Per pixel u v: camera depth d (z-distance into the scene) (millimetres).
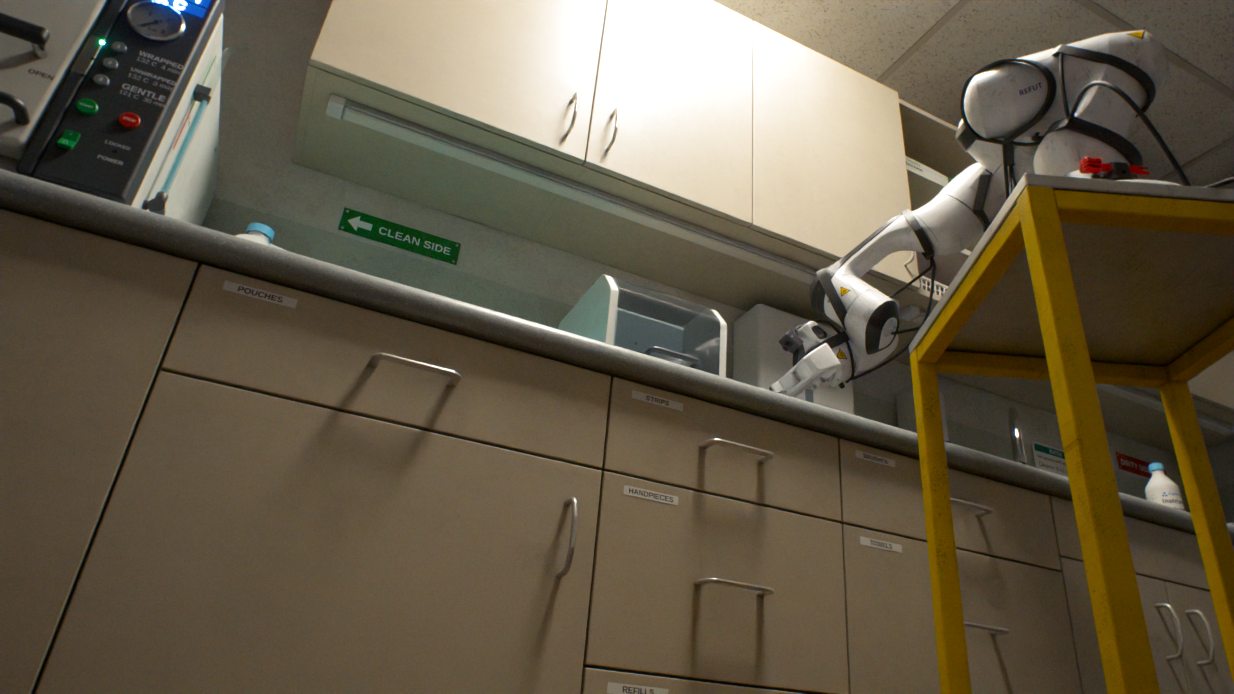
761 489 1205
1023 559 1404
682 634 1054
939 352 1059
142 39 1053
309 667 844
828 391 1990
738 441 1220
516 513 1016
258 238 1378
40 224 893
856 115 2163
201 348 920
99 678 760
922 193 2325
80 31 1018
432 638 912
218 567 842
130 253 925
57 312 866
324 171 1734
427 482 980
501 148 1633
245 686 811
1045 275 741
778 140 1967
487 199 1787
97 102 992
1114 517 634
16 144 933
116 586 794
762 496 1200
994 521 1408
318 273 996
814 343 1532
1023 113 1101
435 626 918
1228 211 785
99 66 1011
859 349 1521
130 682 770
